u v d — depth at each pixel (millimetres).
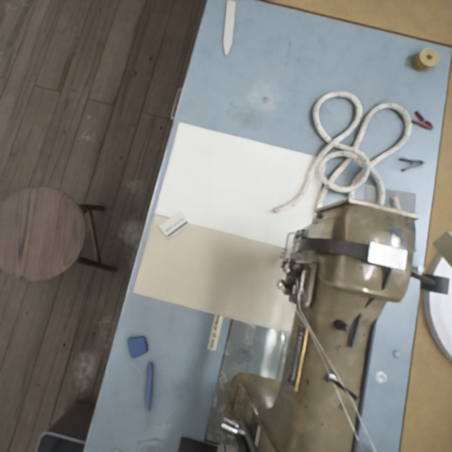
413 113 632
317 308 363
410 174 613
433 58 630
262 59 642
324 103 631
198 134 615
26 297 1354
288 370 389
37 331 1335
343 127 624
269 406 455
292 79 637
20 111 1478
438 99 637
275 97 631
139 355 548
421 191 608
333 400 335
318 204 588
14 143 1454
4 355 1318
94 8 1565
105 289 1366
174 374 550
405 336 567
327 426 331
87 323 1344
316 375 343
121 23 1556
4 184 1425
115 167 1447
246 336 562
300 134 620
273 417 392
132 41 1543
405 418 547
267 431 382
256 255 581
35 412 1288
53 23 1548
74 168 1442
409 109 633
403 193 606
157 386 546
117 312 1353
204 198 596
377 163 614
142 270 574
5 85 1495
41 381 1306
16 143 1454
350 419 333
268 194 600
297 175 607
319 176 595
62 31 1543
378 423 545
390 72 644
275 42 649
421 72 645
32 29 1541
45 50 1526
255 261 580
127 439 533
